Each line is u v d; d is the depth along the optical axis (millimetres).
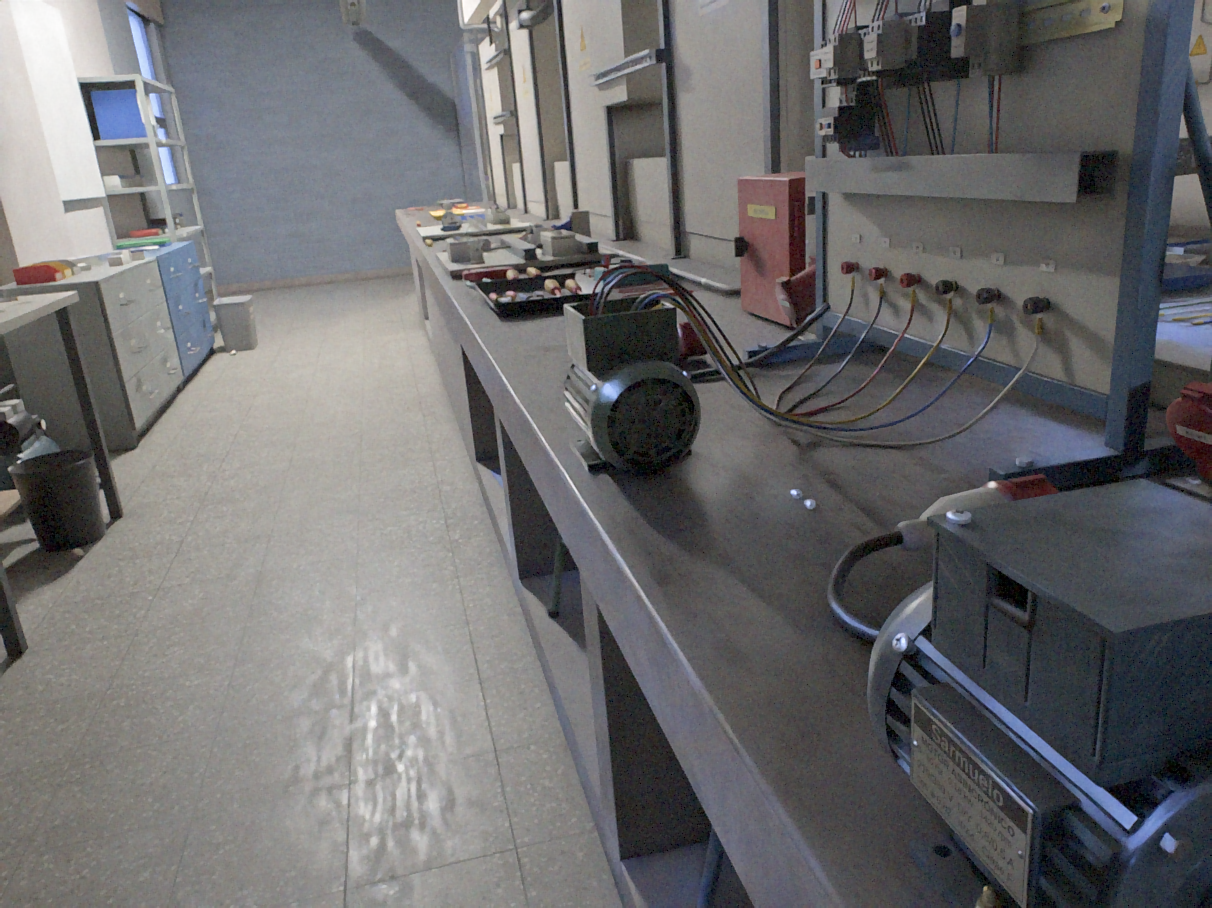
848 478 950
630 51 3031
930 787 418
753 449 1062
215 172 9871
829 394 1259
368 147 10155
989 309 1043
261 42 9633
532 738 1998
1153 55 788
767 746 543
